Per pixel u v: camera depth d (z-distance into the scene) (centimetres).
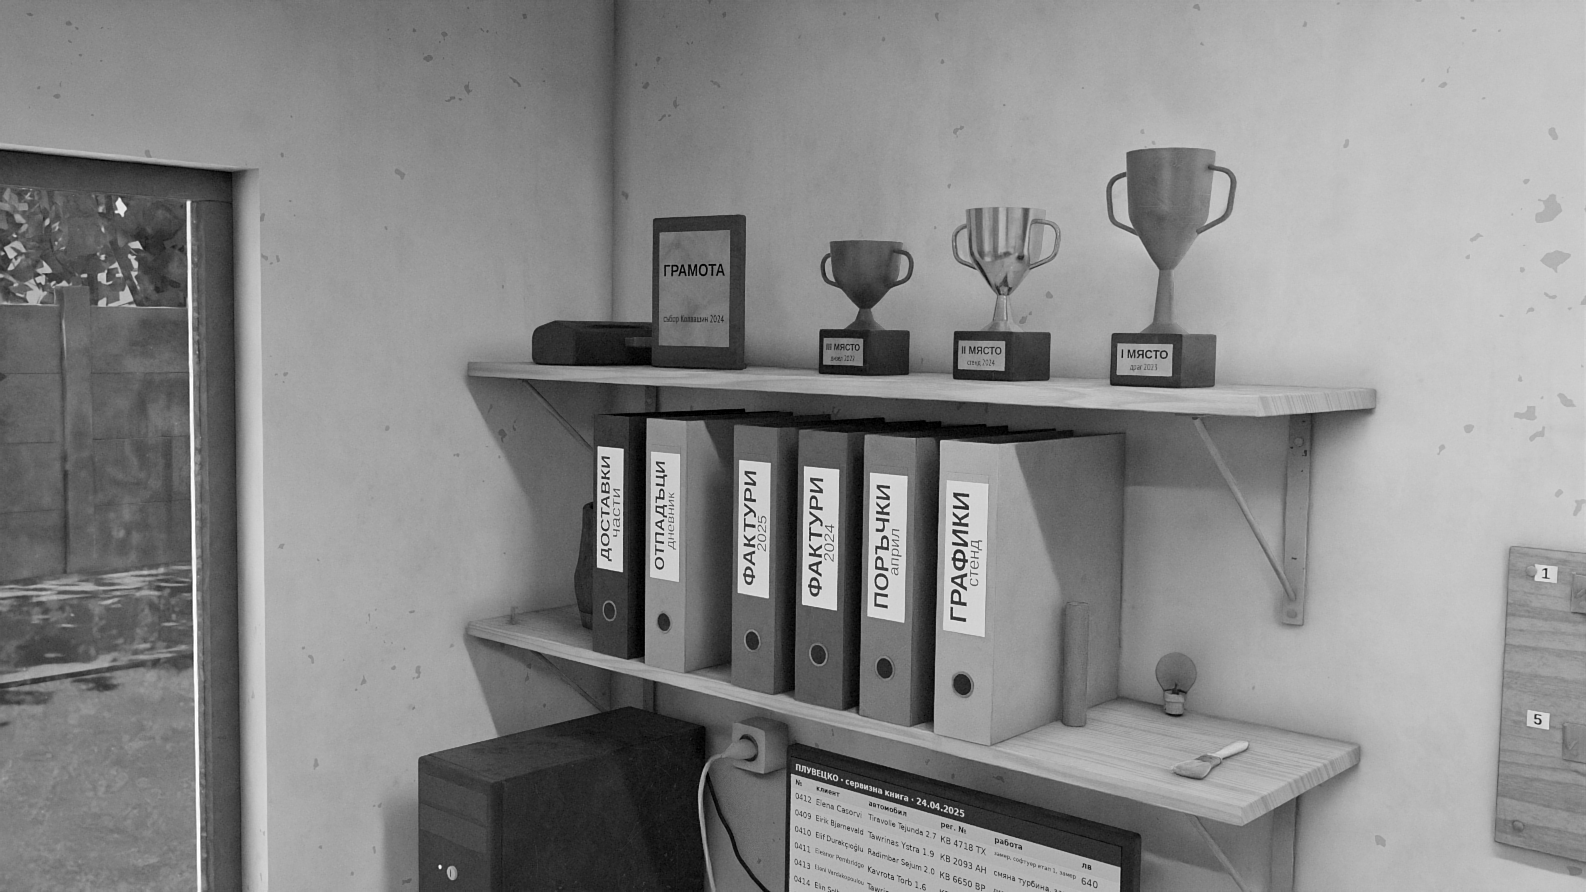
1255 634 165.0
